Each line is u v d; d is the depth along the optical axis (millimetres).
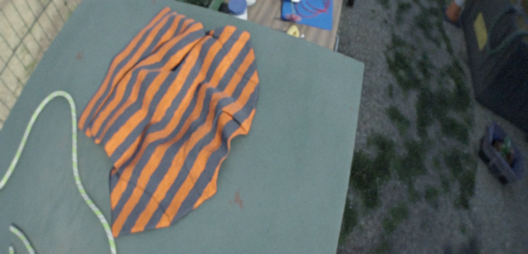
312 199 350
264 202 347
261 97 415
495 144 1866
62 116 398
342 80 432
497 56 1896
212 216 338
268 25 1276
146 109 390
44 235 312
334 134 390
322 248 323
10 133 382
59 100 412
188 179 351
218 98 381
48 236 312
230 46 430
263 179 360
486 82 2065
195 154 347
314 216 340
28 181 345
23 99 415
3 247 294
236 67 432
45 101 404
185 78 397
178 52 416
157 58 417
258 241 327
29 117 397
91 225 325
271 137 387
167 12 490
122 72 423
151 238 323
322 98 416
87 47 466
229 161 370
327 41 1241
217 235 329
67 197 339
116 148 355
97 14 508
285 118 400
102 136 354
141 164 341
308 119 400
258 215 340
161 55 417
